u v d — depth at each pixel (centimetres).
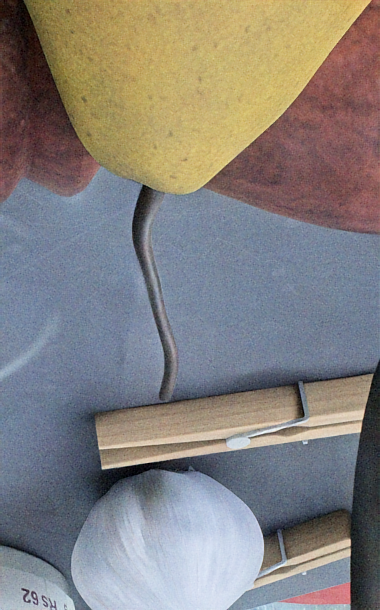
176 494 42.4
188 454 41.5
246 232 34.7
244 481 45.6
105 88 19.9
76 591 51.4
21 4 22.4
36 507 45.6
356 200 23.7
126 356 38.8
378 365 5.3
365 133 22.8
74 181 23.5
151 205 22.0
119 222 33.9
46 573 48.4
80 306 36.6
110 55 19.5
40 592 47.7
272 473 45.4
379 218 24.1
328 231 35.0
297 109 22.7
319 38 19.8
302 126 22.8
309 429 41.1
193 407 40.9
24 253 34.5
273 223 34.5
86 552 43.2
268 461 44.7
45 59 22.5
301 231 34.9
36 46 22.5
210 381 40.3
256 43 19.3
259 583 49.9
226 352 39.1
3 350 37.9
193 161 20.6
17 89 22.3
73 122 21.0
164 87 19.6
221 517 42.5
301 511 47.9
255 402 40.8
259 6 18.8
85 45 19.6
